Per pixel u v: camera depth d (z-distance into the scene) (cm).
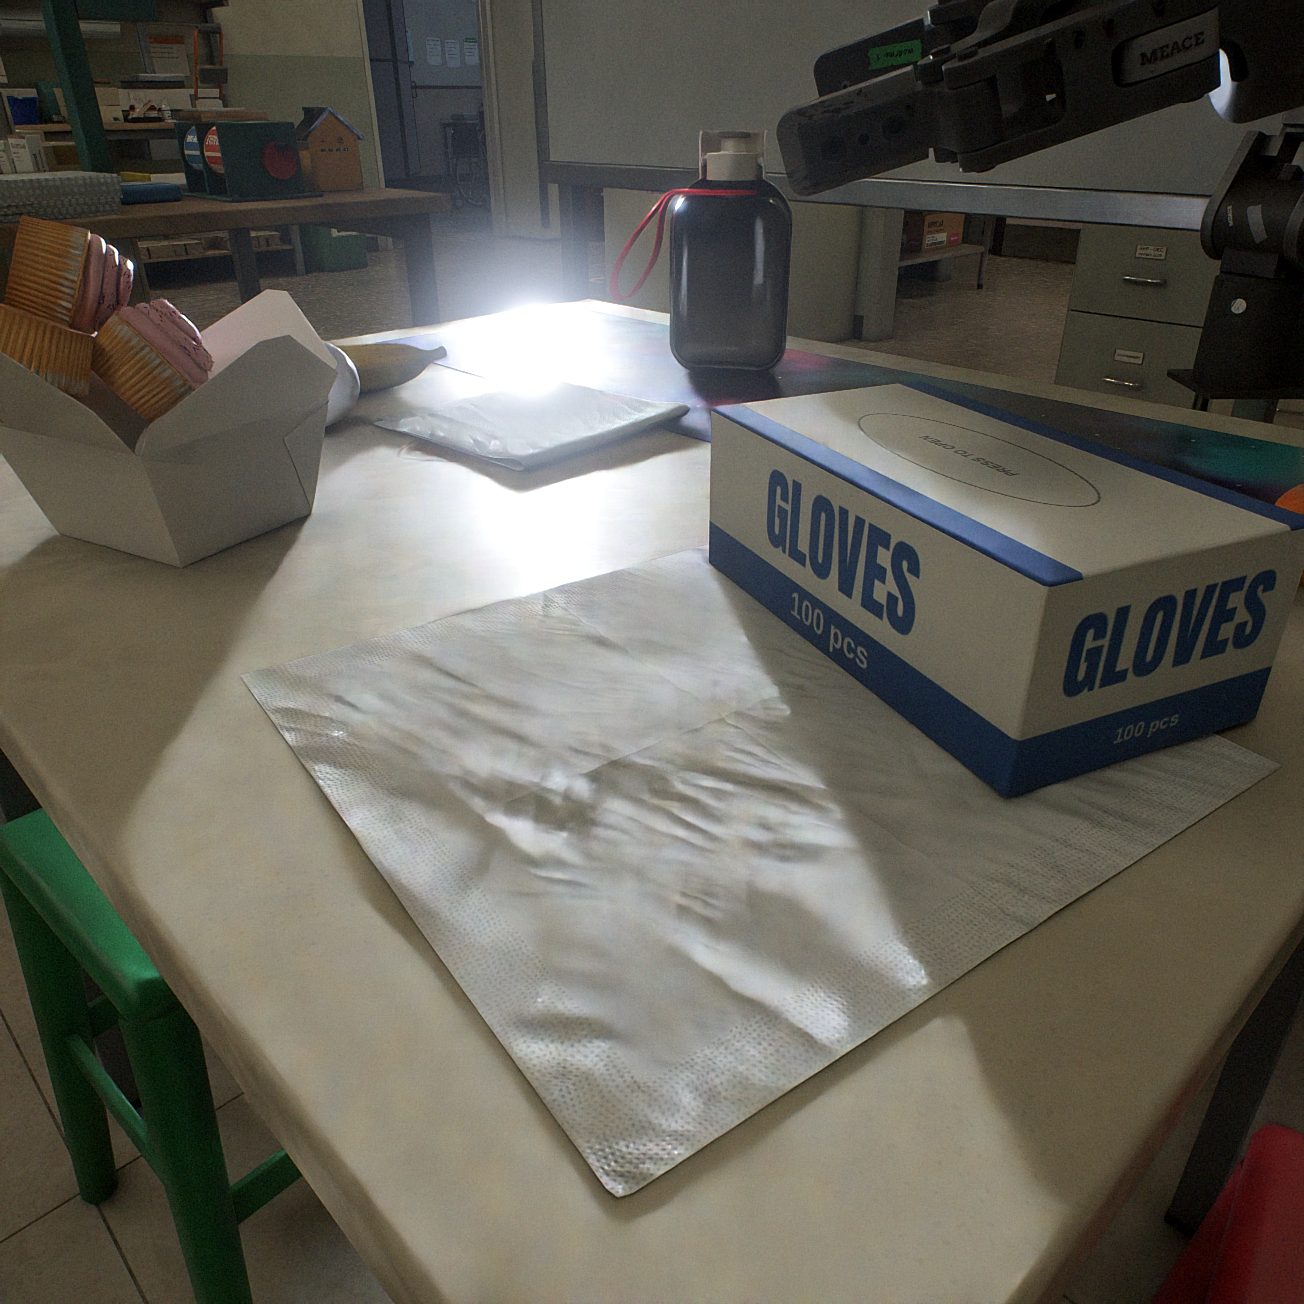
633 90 153.1
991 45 24.2
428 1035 25.8
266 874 31.3
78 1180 98.7
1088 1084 24.4
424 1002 26.8
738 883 30.6
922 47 33.5
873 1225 21.4
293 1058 25.2
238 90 642.3
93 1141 96.0
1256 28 24.9
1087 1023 26.0
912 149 26.5
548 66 164.1
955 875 30.9
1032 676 31.7
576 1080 24.5
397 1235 21.3
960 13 32.3
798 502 42.1
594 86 158.4
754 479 45.1
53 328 49.8
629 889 30.4
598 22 153.5
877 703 39.6
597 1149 22.9
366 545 54.4
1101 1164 22.6
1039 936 28.7
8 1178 102.5
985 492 37.0
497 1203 21.9
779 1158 22.8
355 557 53.0
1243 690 36.9
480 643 44.3
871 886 30.4
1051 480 38.1
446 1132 23.4
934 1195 22.0
